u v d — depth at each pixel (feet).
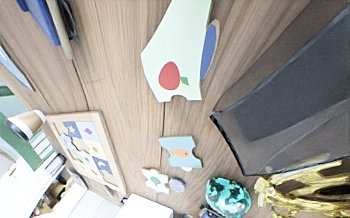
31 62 0.709
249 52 0.323
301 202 0.451
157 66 0.399
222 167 0.742
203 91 0.410
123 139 1.015
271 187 0.466
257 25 0.307
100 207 5.863
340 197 0.357
